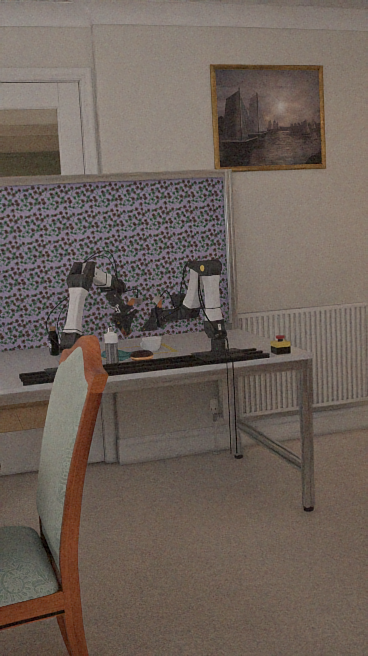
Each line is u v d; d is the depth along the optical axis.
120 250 4.026
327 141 4.482
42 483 2.128
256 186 4.383
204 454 4.432
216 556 3.084
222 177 4.147
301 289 4.544
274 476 3.993
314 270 4.555
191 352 3.581
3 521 3.572
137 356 3.407
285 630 2.498
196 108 4.222
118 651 2.428
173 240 4.106
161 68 4.137
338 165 4.521
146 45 4.098
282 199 4.440
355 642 2.400
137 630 2.550
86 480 4.091
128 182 3.995
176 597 2.763
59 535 1.952
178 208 4.093
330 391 4.578
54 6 3.936
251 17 4.236
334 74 4.445
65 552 1.936
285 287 4.512
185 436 4.418
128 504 3.710
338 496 3.659
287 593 2.746
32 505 3.762
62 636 2.340
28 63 3.990
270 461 4.239
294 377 4.495
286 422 4.605
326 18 4.365
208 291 3.317
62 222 3.918
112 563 3.071
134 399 4.317
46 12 3.959
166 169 4.213
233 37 4.236
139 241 4.051
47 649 2.459
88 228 3.961
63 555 1.935
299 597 2.711
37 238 3.889
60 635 2.542
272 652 2.374
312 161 4.453
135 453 4.338
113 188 3.976
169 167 4.217
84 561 3.102
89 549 3.216
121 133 4.115
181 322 4.175
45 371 3.189
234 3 4.110
